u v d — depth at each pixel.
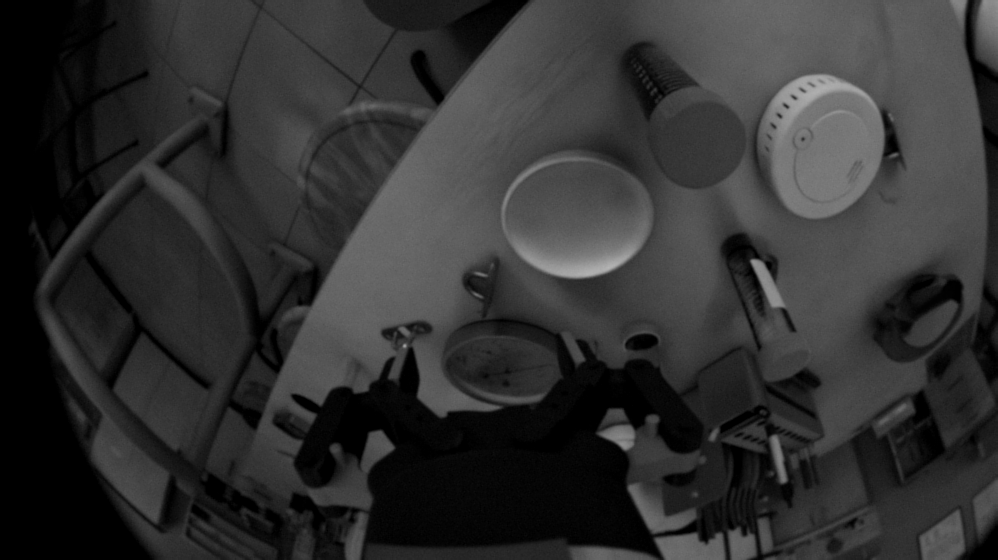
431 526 0.054
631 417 0.153
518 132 0.255
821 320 0.362
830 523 1.753
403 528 0.055
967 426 1.241
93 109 0.852
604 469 0.100
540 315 0.350
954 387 1.543
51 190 0.389
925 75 0.205
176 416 1.872
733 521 0.311
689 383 0.417
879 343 0.331
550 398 0.132
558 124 0.252
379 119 0.503
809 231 0.295
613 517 0.065
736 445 0.363
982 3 0.284
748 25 0.209
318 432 0.109
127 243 1.407
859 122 0.200
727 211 0.286
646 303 0.340
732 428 0.343
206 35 0.823
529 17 0.213
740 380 0.347
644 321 0.354
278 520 2.245
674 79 0.150
